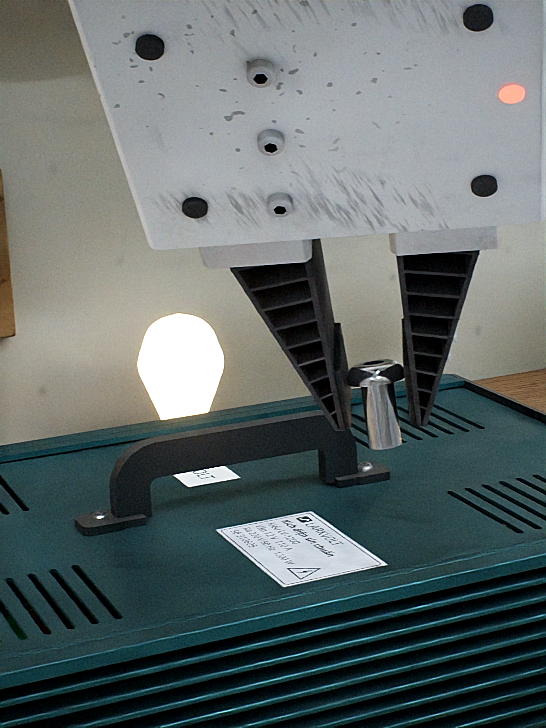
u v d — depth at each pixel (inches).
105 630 20.79
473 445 28.71
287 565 23.20
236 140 12.95
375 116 12.66
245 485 26.98
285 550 23.81
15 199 41.44
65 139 41.65
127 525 25.07
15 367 42.48
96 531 24.82
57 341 42.83
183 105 12.61
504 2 11.59
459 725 22.92
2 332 41.54
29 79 40.88
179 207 13.70
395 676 22.61
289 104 12.57
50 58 40.99
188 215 13.68
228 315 44.85
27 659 19.99
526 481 26.62
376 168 13.20
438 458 28.03
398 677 22.57
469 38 11.91
